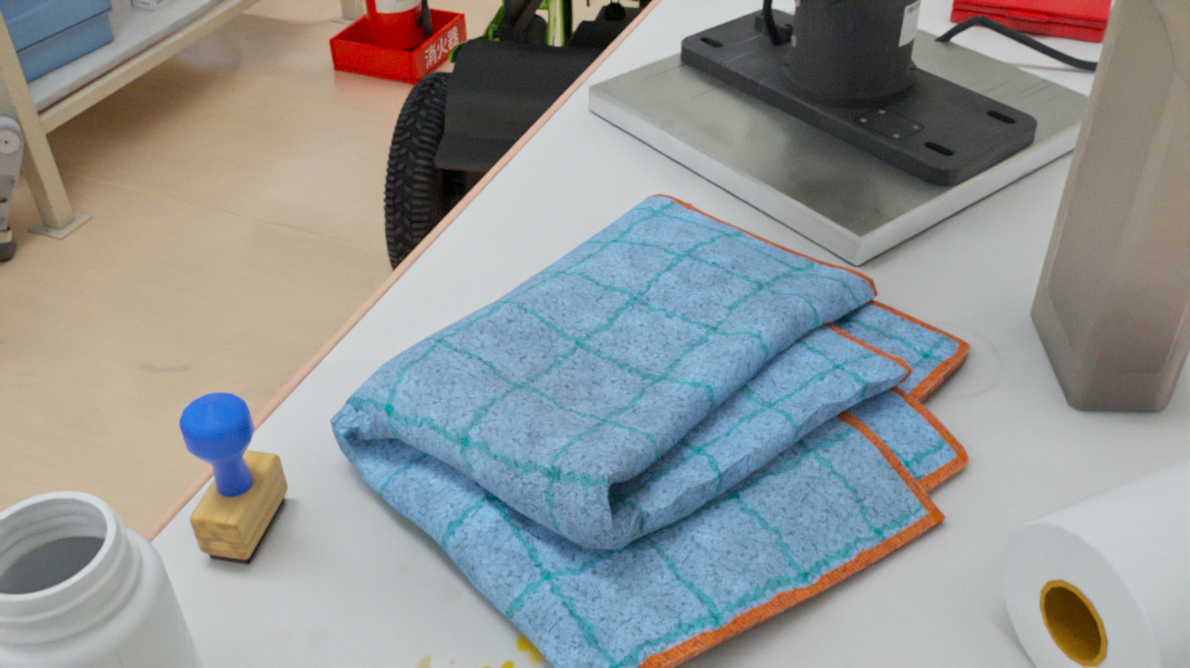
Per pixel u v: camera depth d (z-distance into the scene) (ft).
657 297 1.446
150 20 7.553
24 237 6.849
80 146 7.707
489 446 1.190
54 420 5.580
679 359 1.347
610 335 1.388
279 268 6.556
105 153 7.628
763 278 1.489
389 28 8.373
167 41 7.436
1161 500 1.046
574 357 1.351
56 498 0.949
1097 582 1.010
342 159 7.516
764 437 1.253
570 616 1.122
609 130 2.007
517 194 1.845
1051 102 1.954
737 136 1.879
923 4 2.412
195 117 8.005
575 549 1.183
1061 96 1.970
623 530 1.140
